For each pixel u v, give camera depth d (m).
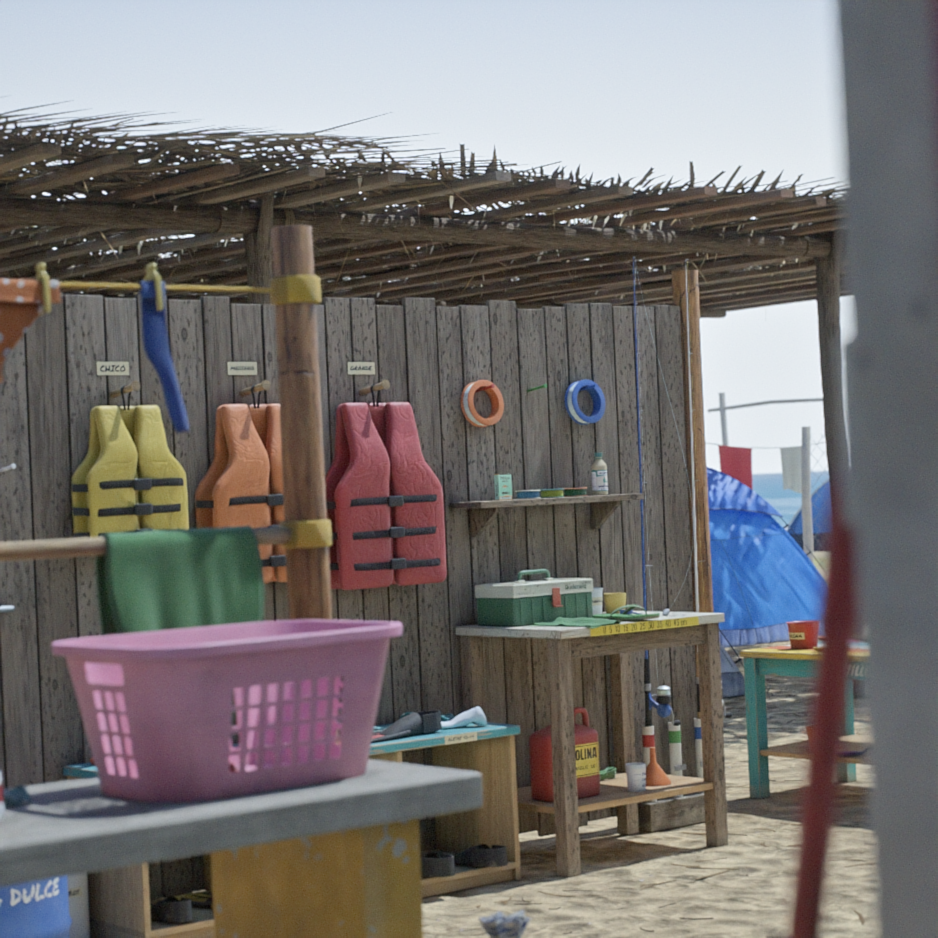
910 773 1.187
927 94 1.164
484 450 7.480
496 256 12.292
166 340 3.906
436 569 7.136
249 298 9.523
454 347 7.413
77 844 3.115
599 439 7.826
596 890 6.725
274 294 4.063
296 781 3.514
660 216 10.680
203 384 6.764
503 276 13.564
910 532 1.182
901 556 1.188
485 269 13.071
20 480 6.347
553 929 6.177
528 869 7.167
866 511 1.206
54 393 6.430
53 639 6.398
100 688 3.455
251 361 6.882
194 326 6.751
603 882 6.863
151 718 3.371
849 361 1.213
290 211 9.608
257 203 9.663
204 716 3.377
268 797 3.409
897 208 1.183
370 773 3.645
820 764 1.290
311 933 3.618
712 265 13.443
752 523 16.691
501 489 7.375
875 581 1.202
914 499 1.179
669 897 6.569
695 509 8.116
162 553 3.858
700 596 8.113
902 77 1.177
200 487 6.705
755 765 8.469
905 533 1.185
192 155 8.419
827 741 1.287
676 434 8.078
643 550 7.853
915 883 1.186
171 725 3.366
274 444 6.767
